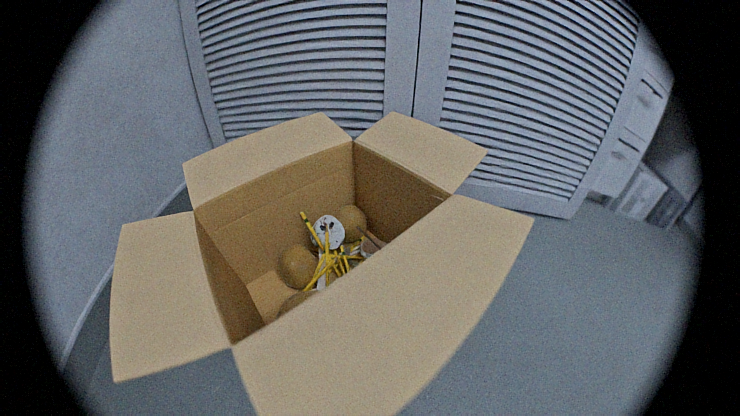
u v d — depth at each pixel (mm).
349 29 366
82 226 221
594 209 644
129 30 195
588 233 540
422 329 138
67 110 131
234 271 389
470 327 129
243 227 353
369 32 362
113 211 311
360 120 526
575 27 212
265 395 107
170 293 155
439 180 312
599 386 202
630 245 479
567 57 271
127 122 305
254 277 438
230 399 256
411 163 344
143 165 388
